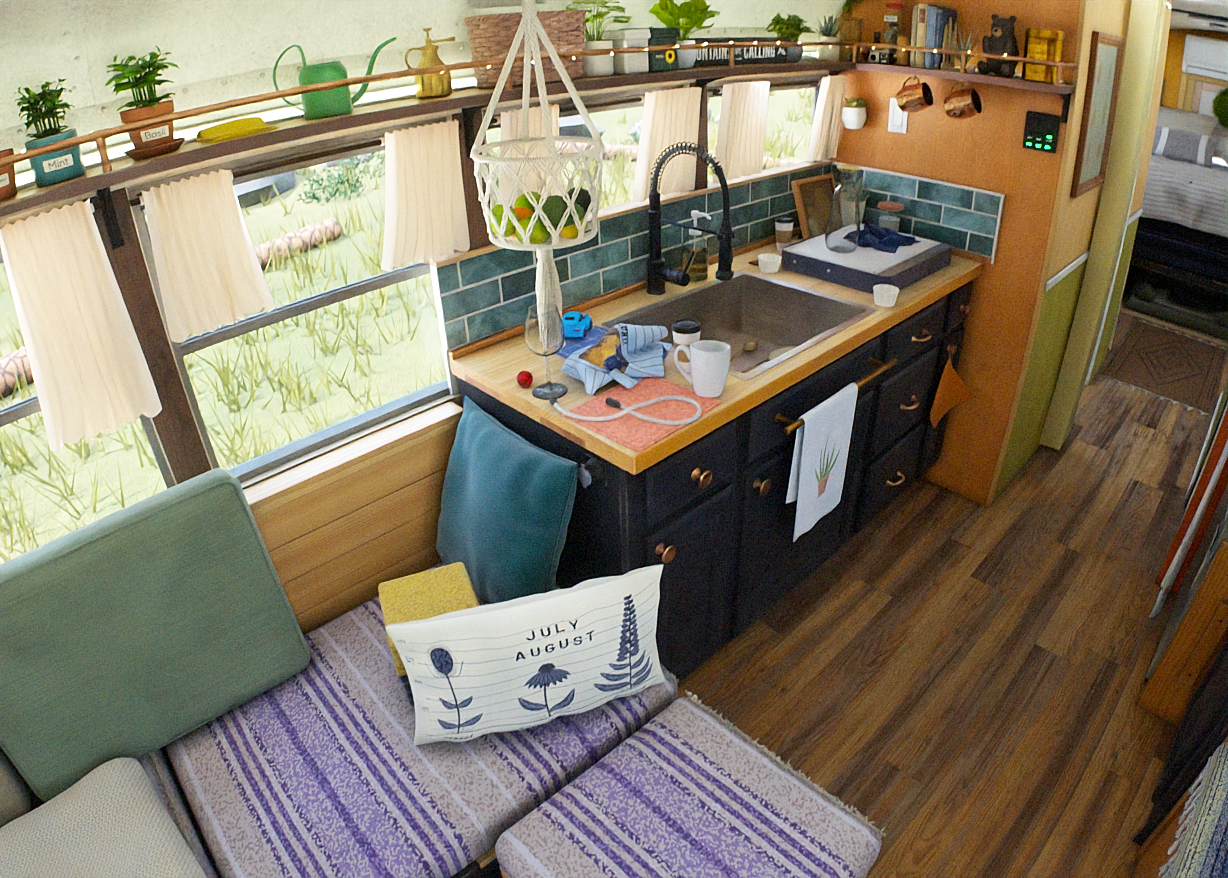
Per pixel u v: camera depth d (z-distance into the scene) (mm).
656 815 1166
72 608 1127
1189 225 3607
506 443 1550
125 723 1217
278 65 1233
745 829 1130
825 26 2121
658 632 1662
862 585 2280
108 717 1193
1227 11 2541
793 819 1137
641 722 1407
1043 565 2275
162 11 985
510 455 1518
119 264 1174
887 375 2072
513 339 1824
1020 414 2441
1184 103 4302
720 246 1803
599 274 1975
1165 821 1275
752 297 2185
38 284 1060
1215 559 1455
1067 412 2735
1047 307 2242
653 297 2029
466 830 1182
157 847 1046
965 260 2253
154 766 1279
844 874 1052
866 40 2236
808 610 2204
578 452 1494
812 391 1744
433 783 1253
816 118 2346
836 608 2202
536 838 1146
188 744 1321
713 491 1632
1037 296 2146
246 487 1512
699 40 1805
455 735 1290
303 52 1172
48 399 1129
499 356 1740
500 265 1747
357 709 1401
